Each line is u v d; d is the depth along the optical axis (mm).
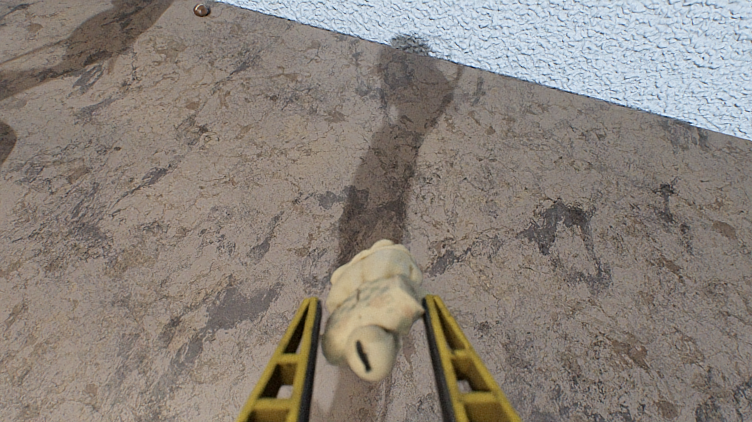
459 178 569
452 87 686
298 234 502
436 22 948
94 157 556
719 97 869
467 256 497
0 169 536
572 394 411
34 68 656
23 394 384
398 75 697
